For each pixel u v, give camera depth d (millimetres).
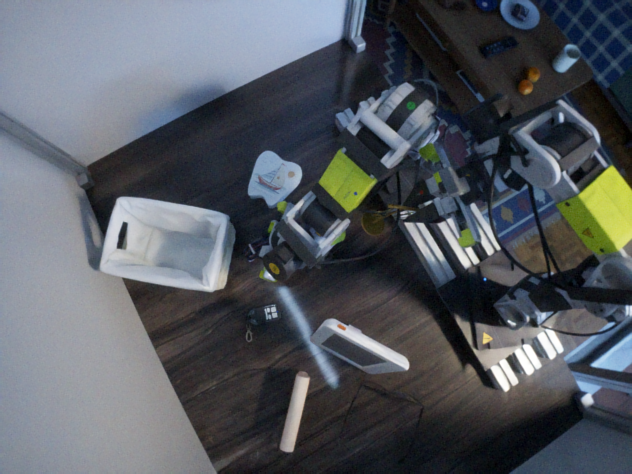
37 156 684
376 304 783
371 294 788
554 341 729
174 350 762
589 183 359
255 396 745
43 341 455
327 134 859
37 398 394
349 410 706
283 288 789
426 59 1784
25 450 339
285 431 669
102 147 814
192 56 714
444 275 763
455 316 733
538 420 735
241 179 836
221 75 811
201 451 707
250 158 846
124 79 674
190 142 854
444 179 432
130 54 629
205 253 788
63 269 588
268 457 722
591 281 397
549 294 500
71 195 751
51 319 494
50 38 518
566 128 366
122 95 708
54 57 550
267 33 763
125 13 551
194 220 704
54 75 580
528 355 724
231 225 740
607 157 1835
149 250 775
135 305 780
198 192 830
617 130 1874
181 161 844
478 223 784
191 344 765
